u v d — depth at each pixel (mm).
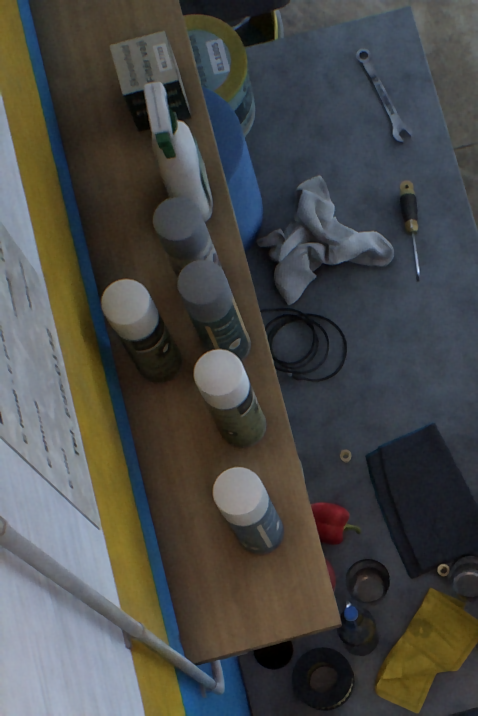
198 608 1867
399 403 2565
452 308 2598
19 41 1850
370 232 2609
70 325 1654
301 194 2602
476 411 2561
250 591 1870
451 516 2513
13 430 1205
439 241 2623
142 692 1489
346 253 2574
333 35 2704
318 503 2492
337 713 2461
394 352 2584
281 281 2573
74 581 1198
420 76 2686
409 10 2712
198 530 1887
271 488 1896
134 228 1969
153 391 1924
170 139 1747
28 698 1032
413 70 2689
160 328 1788
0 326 1263
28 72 1856
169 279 1954
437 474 2528
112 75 2013
